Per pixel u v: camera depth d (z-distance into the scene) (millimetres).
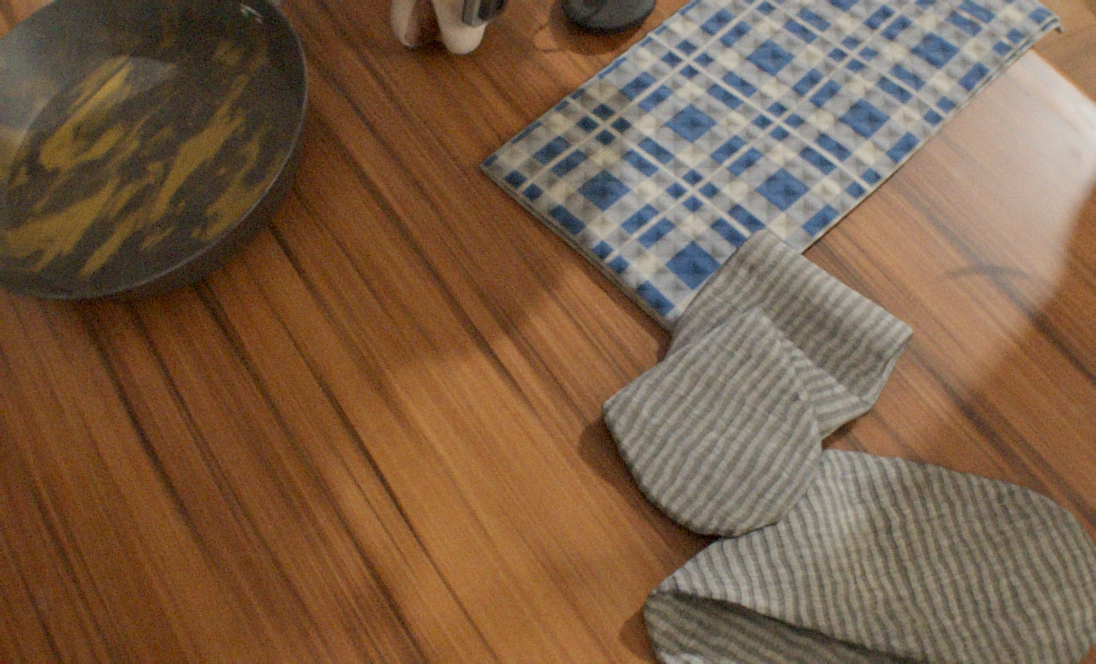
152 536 398
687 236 426
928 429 387
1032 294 406
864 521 370
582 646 365
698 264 419
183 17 496
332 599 381
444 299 431
